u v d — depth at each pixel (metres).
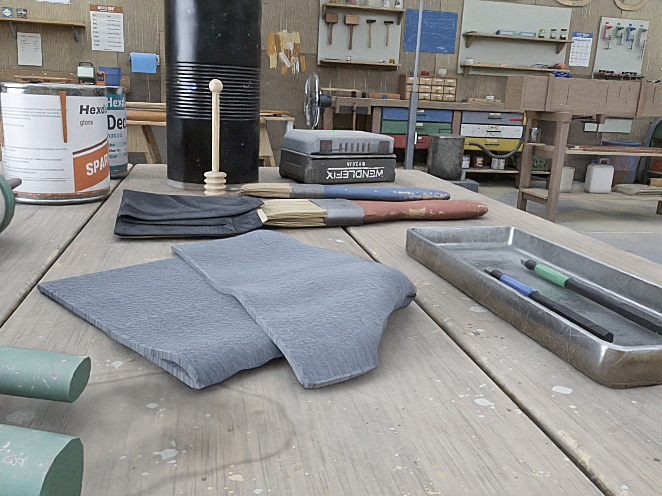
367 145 0.699
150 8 5.878
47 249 0.375
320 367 0.216
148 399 0.202
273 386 0.216
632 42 6.975
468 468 0.174
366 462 0.174
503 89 6.857
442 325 0.287
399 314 0.293
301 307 0.259
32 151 0.489
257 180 0.650
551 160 6.510
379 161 0.712
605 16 6.887
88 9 5.767
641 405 0.214
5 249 0.370
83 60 5.873
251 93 0.611
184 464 0.169
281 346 0.225
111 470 0.165
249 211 0.453
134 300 0.281
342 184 0.694
